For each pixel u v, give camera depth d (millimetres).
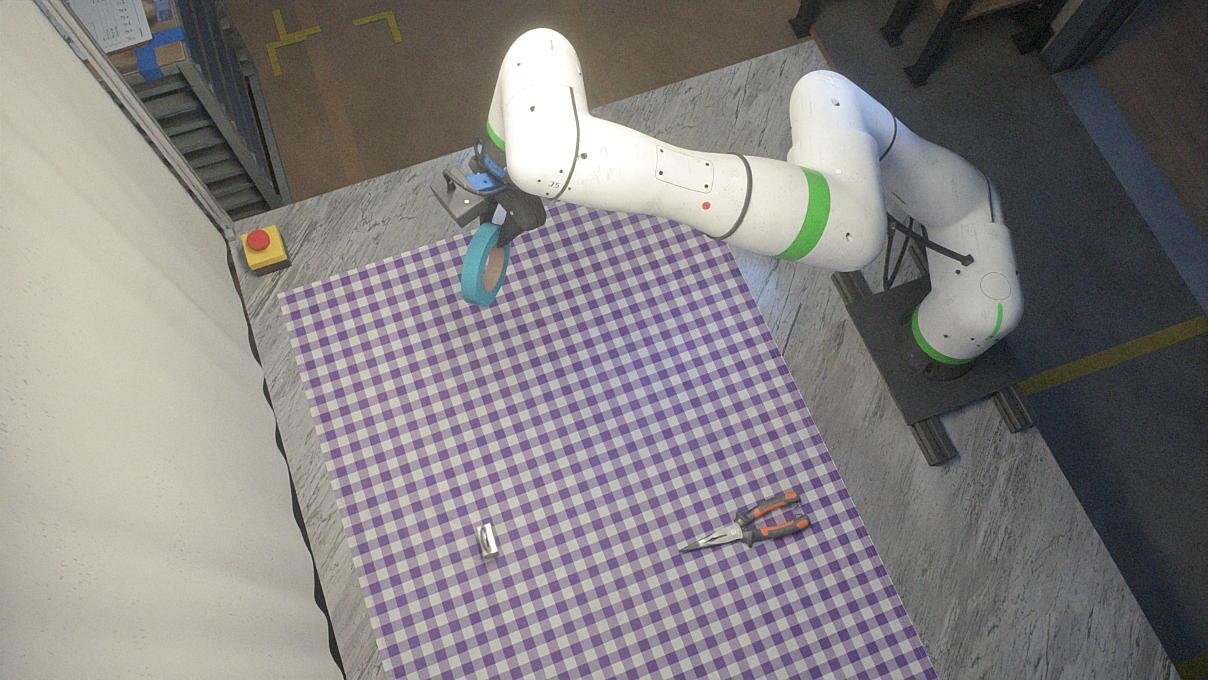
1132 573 2373
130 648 800
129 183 1265
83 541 784
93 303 989
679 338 1688
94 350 935
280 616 1253
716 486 1589
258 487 1392
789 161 1245
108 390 943
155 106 1947
